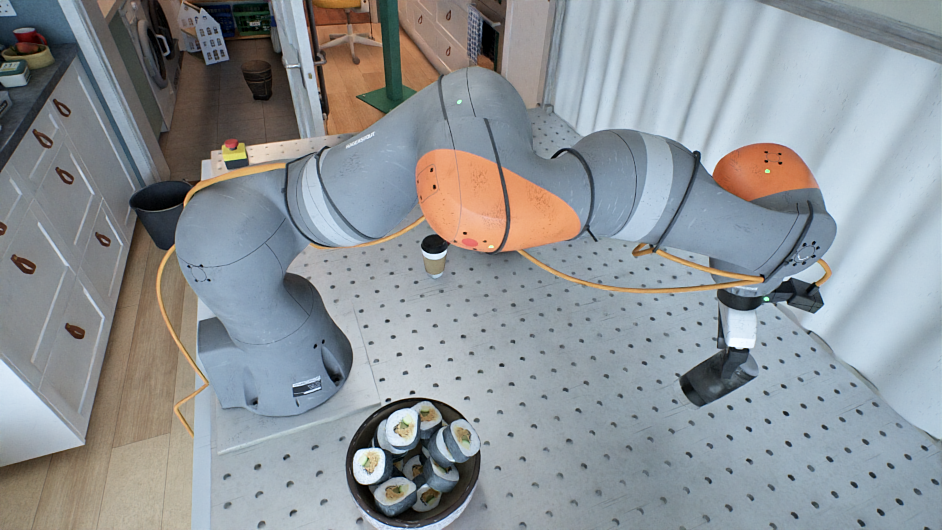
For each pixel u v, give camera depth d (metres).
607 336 1.124
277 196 0.720
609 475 0.879
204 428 0.915
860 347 1.063
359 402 0.952
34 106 1.802
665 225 0.575
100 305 2.016
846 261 1.047
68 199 1.958
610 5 1.579
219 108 3.877
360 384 0.983
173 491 1.673
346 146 0.604
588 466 0.890
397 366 1.036
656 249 0.600
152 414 1.884
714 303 1.221
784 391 1.032
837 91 0.997
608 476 0.878
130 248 2.591
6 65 1.909
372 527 0.796
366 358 1.032
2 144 1.576
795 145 1.108
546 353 1.080
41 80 1.956
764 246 0.569
